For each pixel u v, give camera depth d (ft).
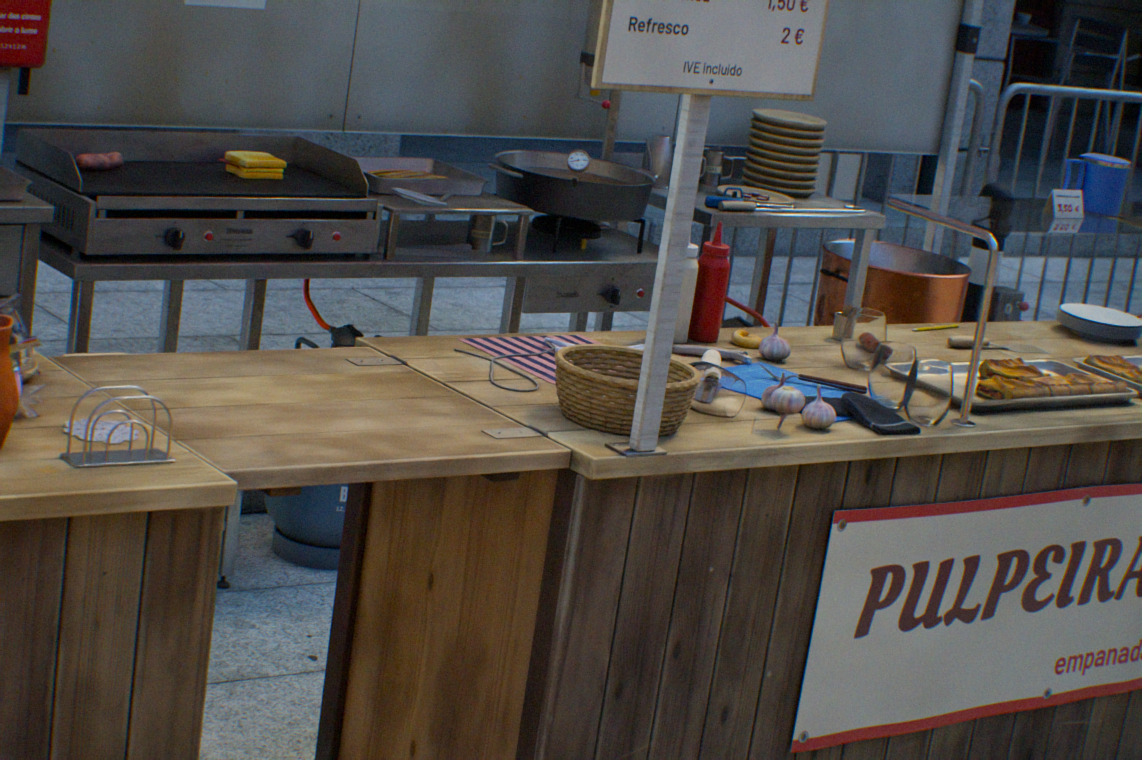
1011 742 14.408
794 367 14.193
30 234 15.864
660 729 12.546
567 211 18.793
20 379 10.700
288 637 16.864
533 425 12.081
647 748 12.528
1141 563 14.667
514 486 12.296
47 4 16.652
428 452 11.363
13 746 10.203
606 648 12.149
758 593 12.702
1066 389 14.290
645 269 19.124
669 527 12.177
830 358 14.572
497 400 12.448
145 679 10.523
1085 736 14.867
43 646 10.160
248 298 17.095
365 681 13.480
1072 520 14.112
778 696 13.023
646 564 12.153
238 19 17.931
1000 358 15.321
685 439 12.254
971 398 13.400
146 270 16.421
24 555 9.984
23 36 16.610
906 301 21.207
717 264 14.356
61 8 17.031
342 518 18.176
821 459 12.605
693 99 11.401
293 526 18.237
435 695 12.930
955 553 13.555
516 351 13.519
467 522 12.637
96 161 17.010
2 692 10.098
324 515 18.144
